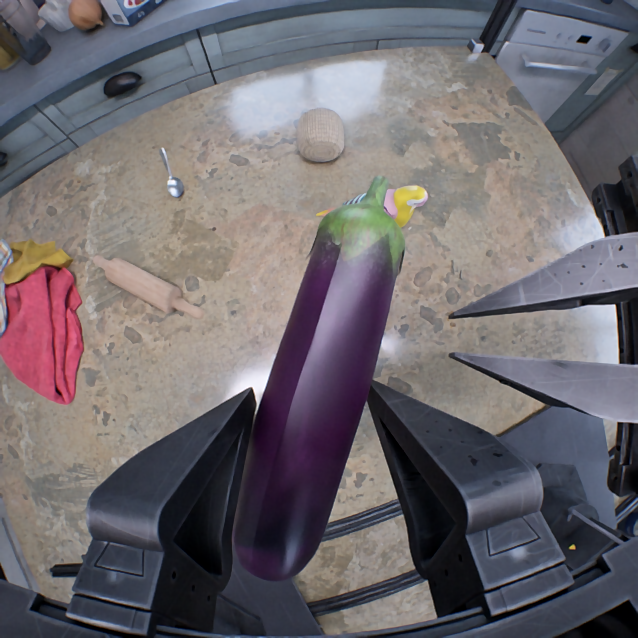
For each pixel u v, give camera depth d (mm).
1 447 384
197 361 422
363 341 97
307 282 101
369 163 471
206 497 83
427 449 66
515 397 423
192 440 76
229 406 100
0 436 387
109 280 406
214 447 78
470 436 68
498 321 439
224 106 487
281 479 99
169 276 438
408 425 79
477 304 99
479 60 529
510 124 499
